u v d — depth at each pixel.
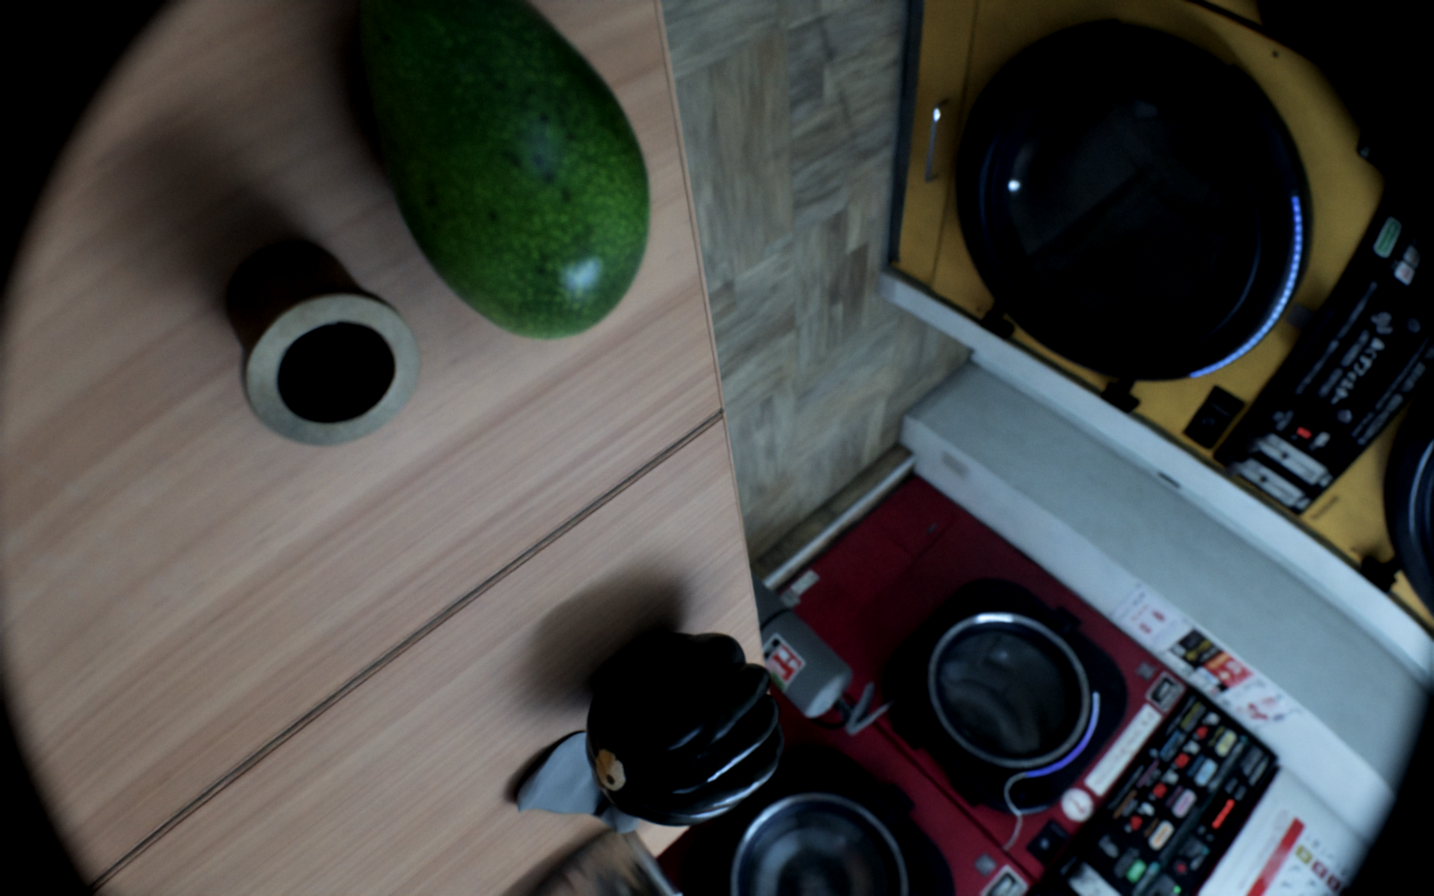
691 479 0.334
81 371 0.129
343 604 0.229
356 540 0.216
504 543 0.268
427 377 0.197
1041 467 2.362
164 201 0.123
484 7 0.113
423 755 0.326
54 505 0.140
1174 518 2.181
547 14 0.152
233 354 0.153
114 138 0.108
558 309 0.144
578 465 0.269
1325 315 0.934
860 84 1.307
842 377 2.050
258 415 0.130
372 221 0.157
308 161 0.139
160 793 0.218
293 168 0.137
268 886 0.303
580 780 0.479
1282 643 1.888
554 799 0.470
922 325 2.200
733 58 1.075
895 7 1.228
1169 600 2.023
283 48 0.121
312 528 0.201
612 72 0.174
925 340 2.290
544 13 0.152
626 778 0.339
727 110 1.139
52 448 0.133
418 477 0.218
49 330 0.119
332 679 0.248
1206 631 1.950
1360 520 1.099
